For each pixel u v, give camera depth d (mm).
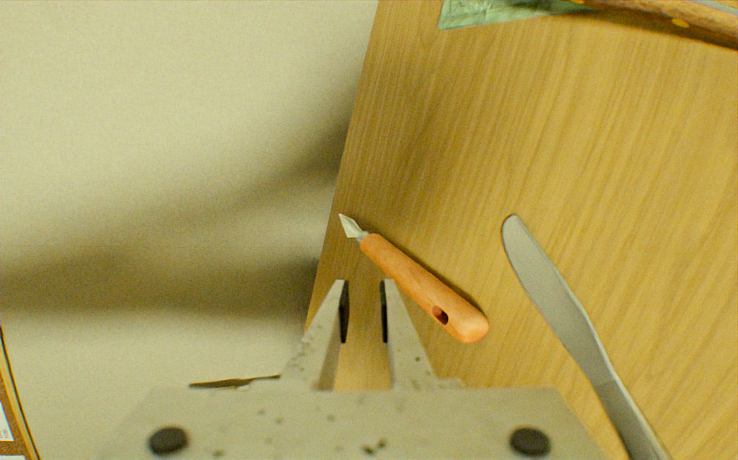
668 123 146
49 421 890
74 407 909
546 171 196
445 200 260
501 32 221
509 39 216
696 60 135
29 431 872
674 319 143
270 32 778
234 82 789
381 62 333
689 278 139
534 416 62
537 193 200
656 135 150
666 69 145
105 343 886
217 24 727
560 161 189
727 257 128
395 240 307
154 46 694
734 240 126
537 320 197
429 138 276
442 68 265
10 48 582
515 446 54
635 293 157
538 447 53
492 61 227
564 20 185
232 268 961
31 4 566
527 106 206
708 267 133
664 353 145
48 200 716
